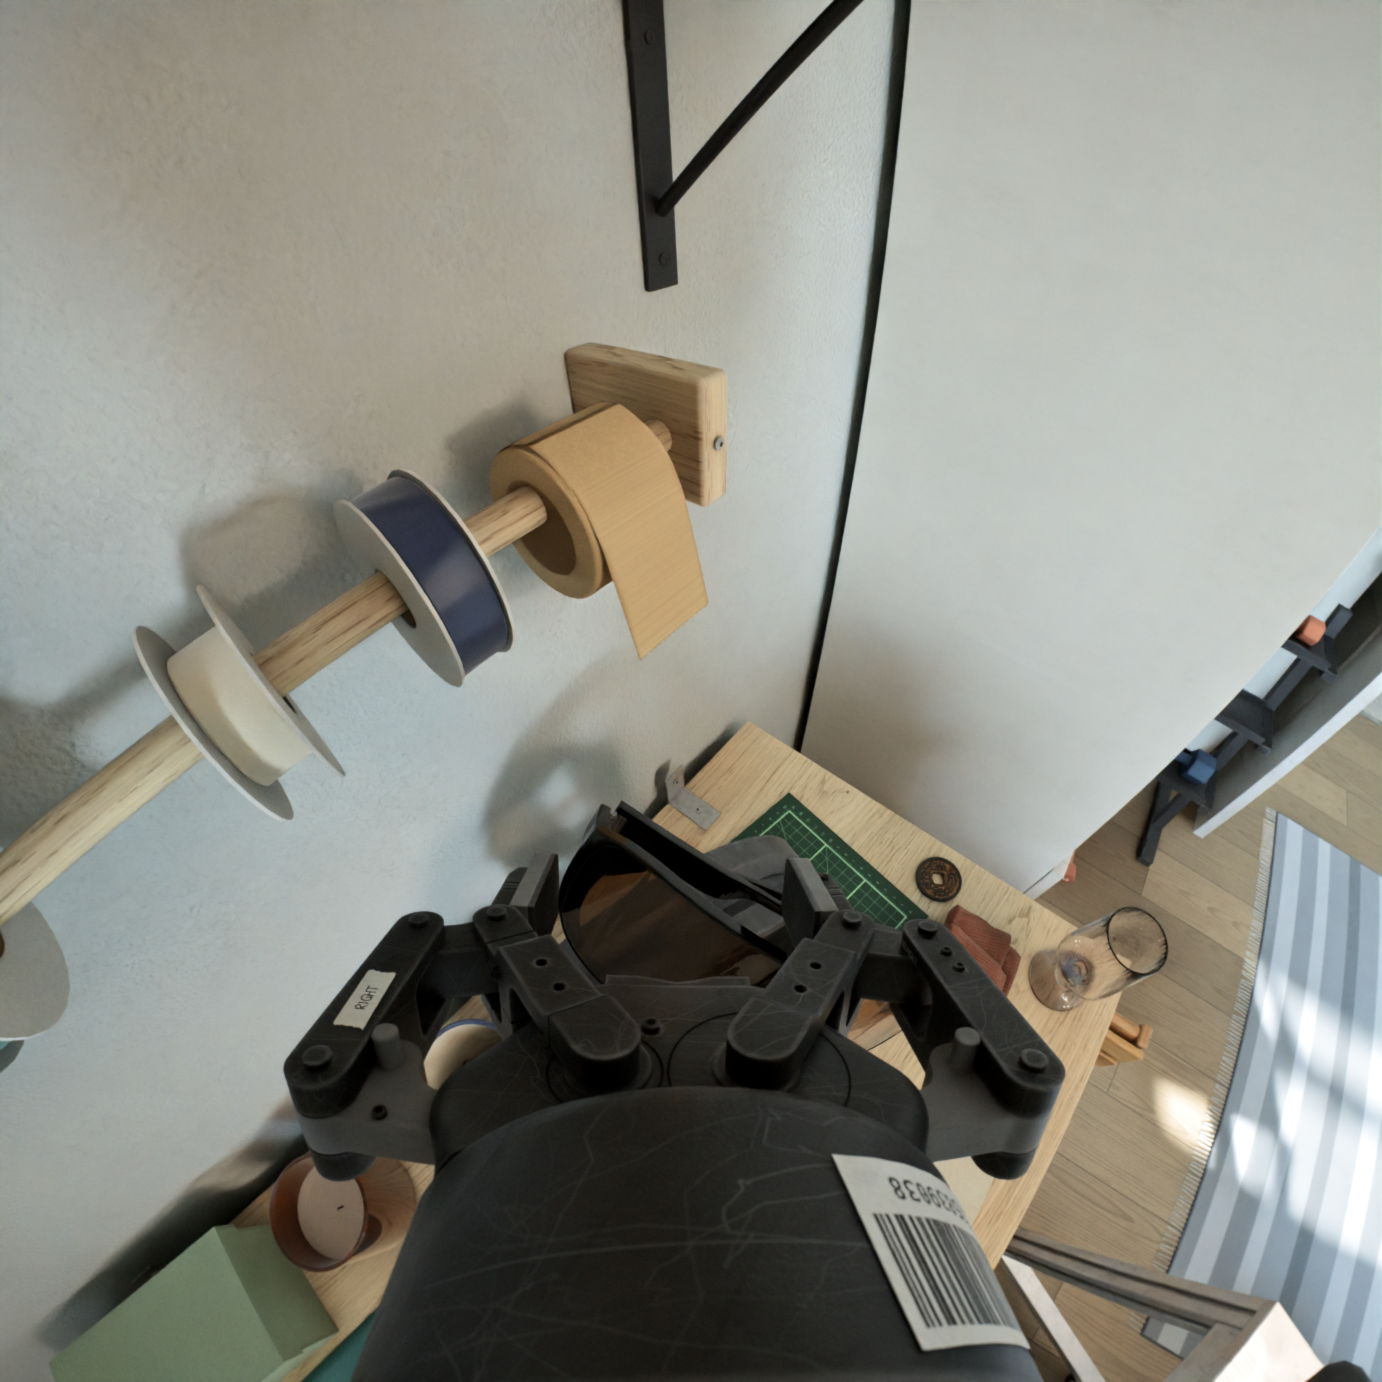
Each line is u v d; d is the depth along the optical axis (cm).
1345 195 16.5
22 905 10.6
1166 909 123.4
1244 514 30.4
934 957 11.7
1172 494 33.4
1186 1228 75.7
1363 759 143.7
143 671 16.4
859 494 53.4
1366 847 123.4
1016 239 30.4
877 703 70.4
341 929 30.7
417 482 15.7
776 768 58.5
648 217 22.6
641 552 20.7
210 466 15.4
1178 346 27.7
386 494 15.4
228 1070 27.4
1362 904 112.2
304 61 10.7
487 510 18.8
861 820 54.0
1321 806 135.1
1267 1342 24.6
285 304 14.7
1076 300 30.4
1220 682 37.9
